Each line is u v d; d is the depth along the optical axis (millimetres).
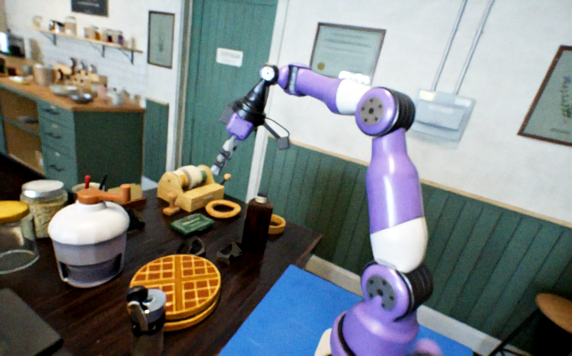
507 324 1633
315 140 1927
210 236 781
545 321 1544
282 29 1840
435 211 1673
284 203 2143
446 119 1453
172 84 2376
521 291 1564
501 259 1573
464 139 1535
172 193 830
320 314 542
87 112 2178
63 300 493
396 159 326
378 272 333
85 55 2826
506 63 1385
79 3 2688
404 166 322
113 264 559
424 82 1560
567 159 1362
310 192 2021
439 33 1480
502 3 1343
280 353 444
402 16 1538
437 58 1508
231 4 2102
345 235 1972
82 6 2678
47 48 3096
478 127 1494
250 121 484
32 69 3035
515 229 1515
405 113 327
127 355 426
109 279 551
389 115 318
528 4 1303
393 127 326
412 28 1529
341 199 1926
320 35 1749
